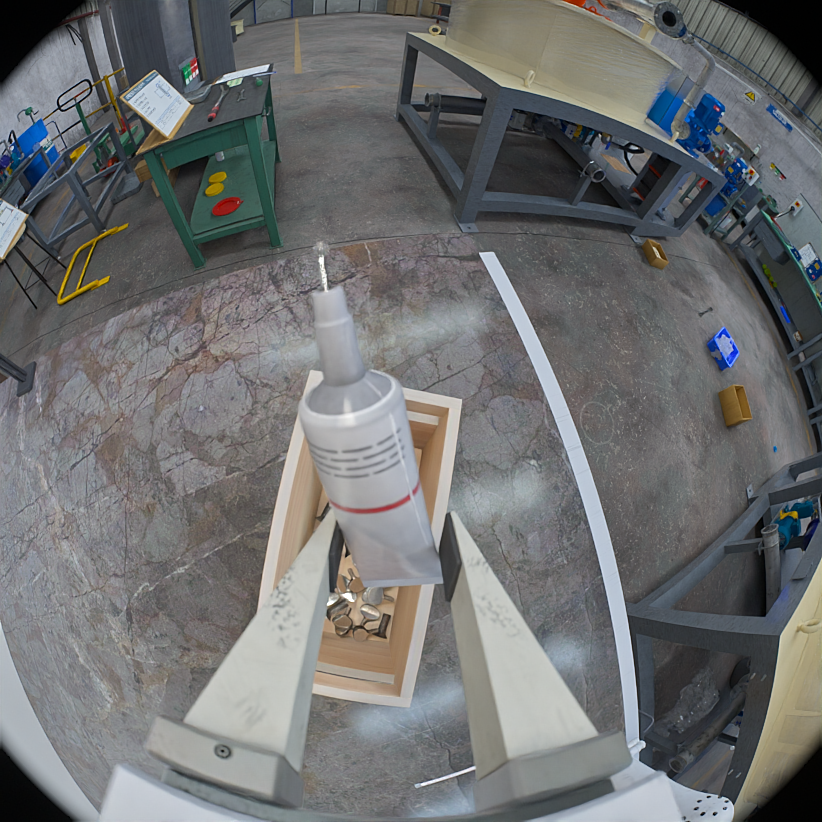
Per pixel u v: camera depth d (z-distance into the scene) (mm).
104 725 206
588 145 2208
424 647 347
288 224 1643
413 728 306
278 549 230
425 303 491
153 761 206
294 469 250
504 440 439
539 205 1688
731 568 1302
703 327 1854
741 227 3049
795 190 1796
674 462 1463
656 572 1268
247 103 870
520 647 75
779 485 1322
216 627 321
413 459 99
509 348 484
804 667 270
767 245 1943
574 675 344
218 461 388
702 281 2065
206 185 1469
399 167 1915
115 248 1509
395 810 245
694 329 1821
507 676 66
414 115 1934
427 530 121
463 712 319
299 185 1768
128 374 404
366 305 479
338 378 81
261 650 65
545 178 2109
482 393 456
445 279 511
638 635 990
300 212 1682
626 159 1897
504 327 495
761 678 349
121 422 381
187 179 1759
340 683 210
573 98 1045
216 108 825
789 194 1966
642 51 625
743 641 473
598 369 1565
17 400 350
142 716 240
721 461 1514
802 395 1993
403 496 98
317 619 88
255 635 69
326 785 255
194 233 1336
